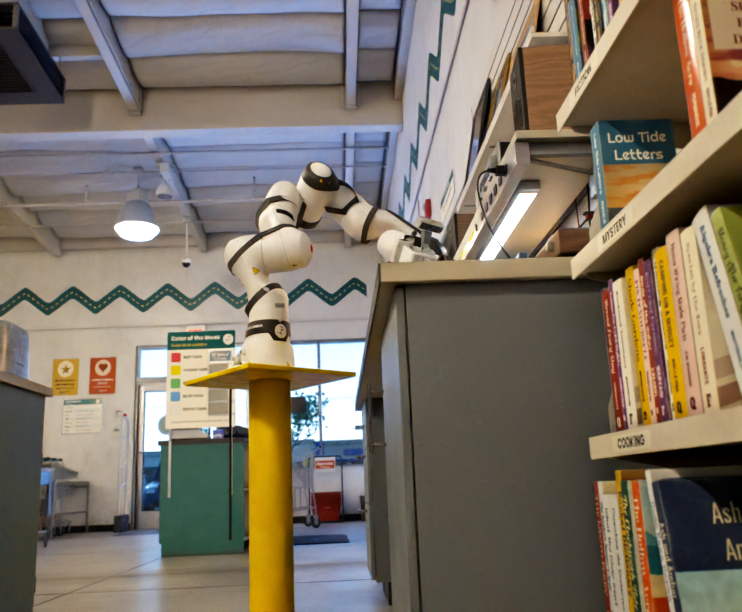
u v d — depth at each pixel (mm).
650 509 1037
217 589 3826
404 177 8351
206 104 8308
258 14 7238
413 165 7416
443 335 1425
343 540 6975
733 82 914
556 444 1386
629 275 1198
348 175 9897
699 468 1036
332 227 12146
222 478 6191
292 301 12187
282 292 2021
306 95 8369
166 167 9192
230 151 9074
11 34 6296
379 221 2276
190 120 8259
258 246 2028
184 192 10587
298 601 3289
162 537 6073
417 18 6743
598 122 1305
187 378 6354
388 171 10046
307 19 7290
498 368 1414
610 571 1184
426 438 1381
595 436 1269
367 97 8387
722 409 921
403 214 8595
